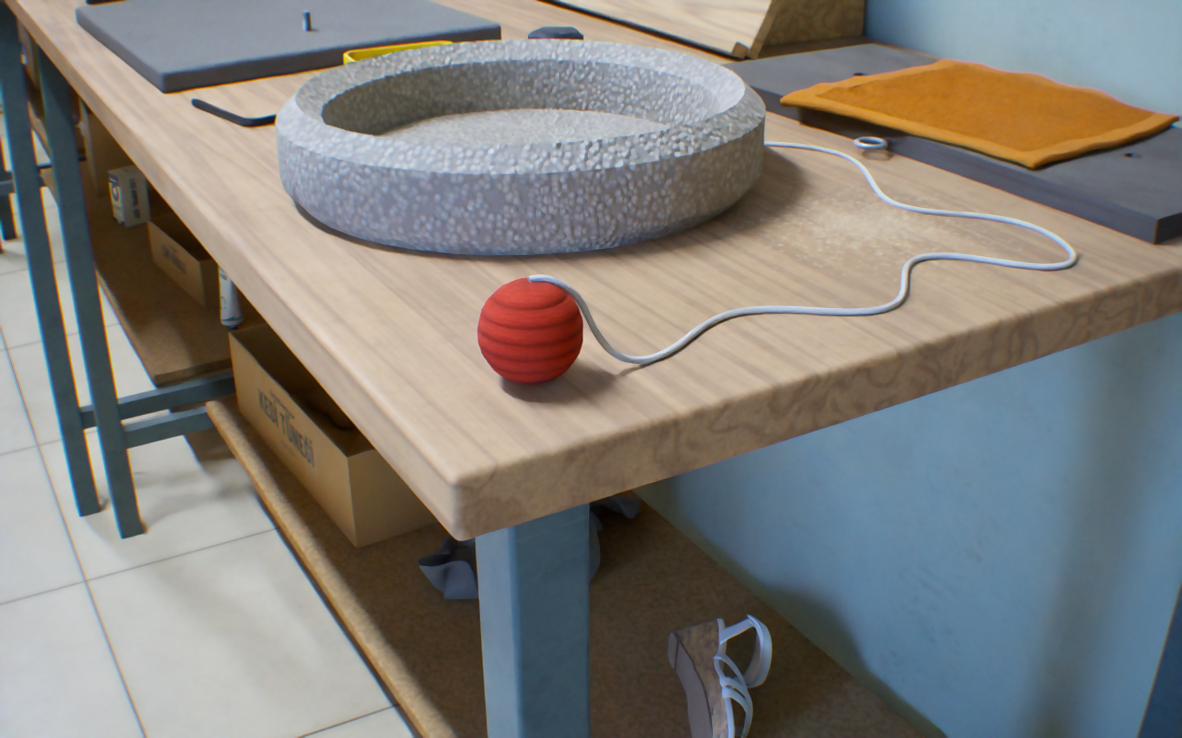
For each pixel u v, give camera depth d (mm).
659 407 491
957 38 1055
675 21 1122
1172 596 982
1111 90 929
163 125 876
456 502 449
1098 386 1009
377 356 532
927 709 1296
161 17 1174
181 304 2278
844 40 1123
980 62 1040
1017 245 653
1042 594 1115
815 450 1372
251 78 995
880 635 1341
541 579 512
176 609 1785
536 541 503
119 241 2585
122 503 1921
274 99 934
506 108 847
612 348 514
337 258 634
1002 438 1120
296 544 1593
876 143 799
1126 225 668
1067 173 719
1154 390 958
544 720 544
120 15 1197
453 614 1459
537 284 493
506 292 491
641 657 1390
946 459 1192
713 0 1087
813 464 1381
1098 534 1042
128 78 1018
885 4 1121
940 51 1077
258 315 2230
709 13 1087
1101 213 680
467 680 1353
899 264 627
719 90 748
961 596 1214
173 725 1562
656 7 1149
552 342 486
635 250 642
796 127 854
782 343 543
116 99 952
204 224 710
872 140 799
